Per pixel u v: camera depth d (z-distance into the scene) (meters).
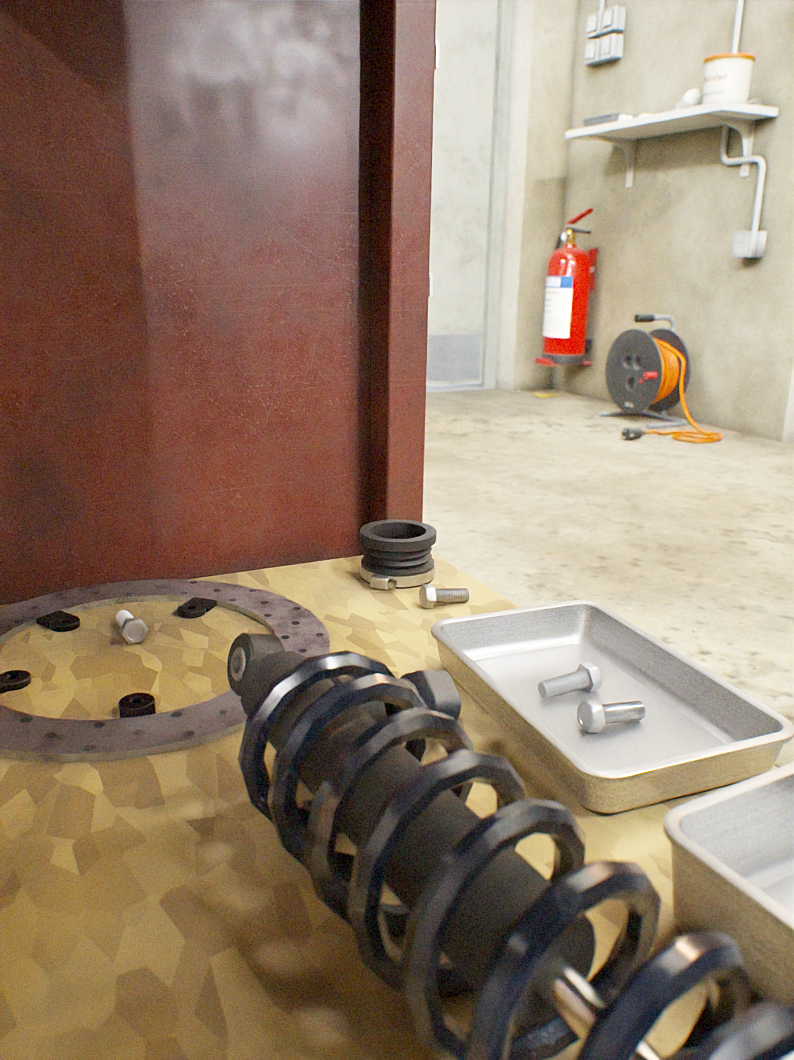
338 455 0.837
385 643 0.639
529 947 0.251
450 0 2.925
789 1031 0.217
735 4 2.392
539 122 3.017
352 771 0.341
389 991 0.336
